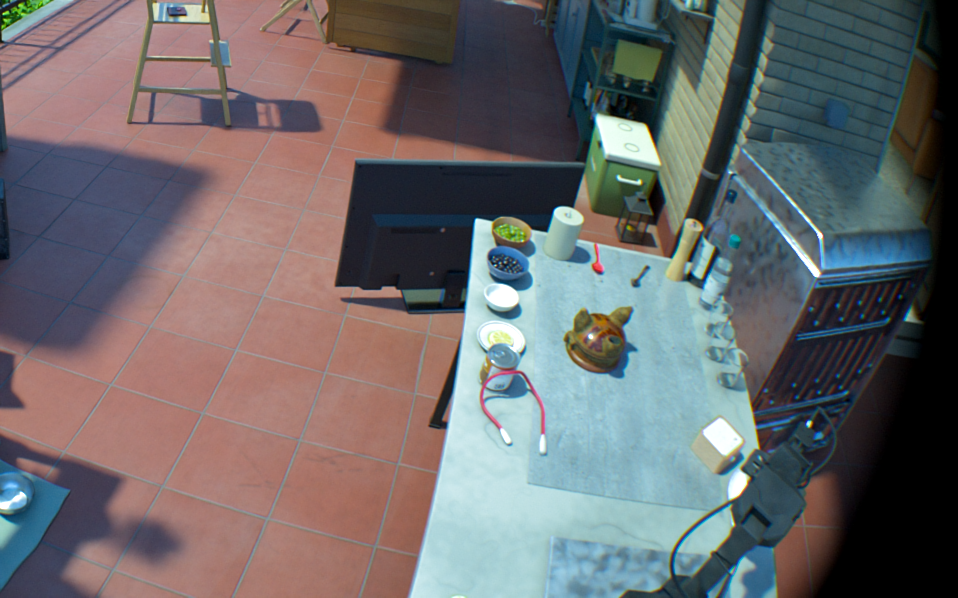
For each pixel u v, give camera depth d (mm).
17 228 3364
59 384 2519
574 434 1233
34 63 5046
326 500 2008
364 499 1992
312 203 3441
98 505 2061
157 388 2483
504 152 3770
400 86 4557
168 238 3256
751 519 566
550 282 1664
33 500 2076
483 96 4400
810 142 1924
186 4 4265
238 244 3192
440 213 2596
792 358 1460
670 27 3221
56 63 5031
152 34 5455
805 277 1377
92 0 6208
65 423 2359
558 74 4694
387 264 2693
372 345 2586
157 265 3092
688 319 1455
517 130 3984
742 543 568
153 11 4169
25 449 2264
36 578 1837
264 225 3306
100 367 2586
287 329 2703
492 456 1232
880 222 1320
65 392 2484
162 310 2844
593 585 911
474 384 1408
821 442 1598
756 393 1528
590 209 3222
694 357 1339
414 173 2535
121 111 4361
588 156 3456
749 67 2050
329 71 4786
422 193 2568
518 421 1297
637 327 1469
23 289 2985
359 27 4961
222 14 5811
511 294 1612
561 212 1735
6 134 4162
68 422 2363
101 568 1862
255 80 4688
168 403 2421
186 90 4114
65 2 6189
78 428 2338
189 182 3654
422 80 4632
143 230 3317
